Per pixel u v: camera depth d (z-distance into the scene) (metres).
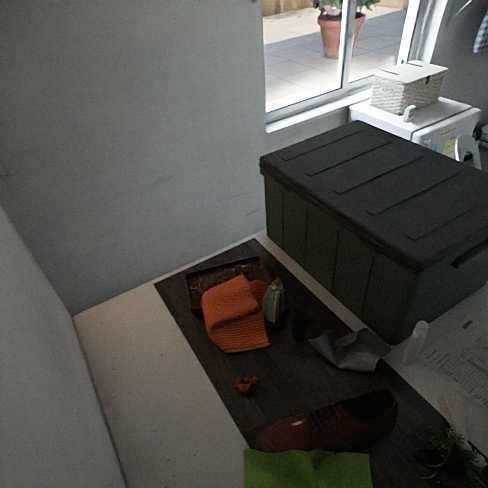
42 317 0.704
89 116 1.717
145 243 2.265
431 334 0.936
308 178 0.970
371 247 0.802
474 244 0.814
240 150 2.262
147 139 1.918
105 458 0.676
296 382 0.866
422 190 0.885
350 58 2.450
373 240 0.800
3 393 0.371
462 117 2.257
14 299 0.570
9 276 0.605
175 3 1.653
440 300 0.901
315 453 0.709
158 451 0.778
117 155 1.882
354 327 0.968
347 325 0.974
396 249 0.750
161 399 0.863
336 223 0.884
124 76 1.703
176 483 0.731
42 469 0.383
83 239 2.036
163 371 0.916
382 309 0.877
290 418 0.764
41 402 0.470
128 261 2.272
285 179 1.004
